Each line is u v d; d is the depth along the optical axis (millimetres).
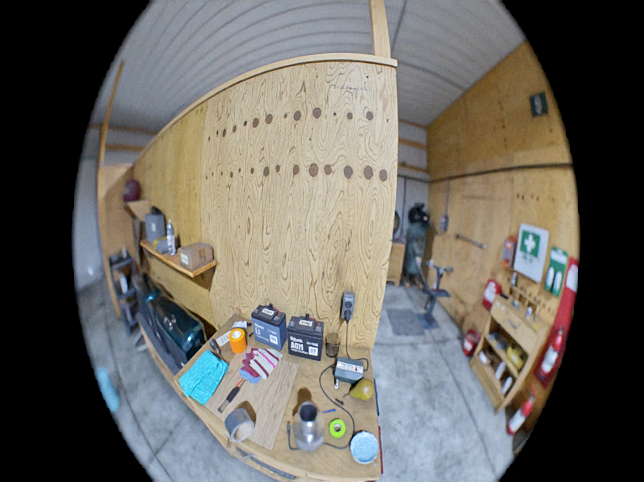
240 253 766
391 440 760
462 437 497
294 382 532
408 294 3078
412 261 3300
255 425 332
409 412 955
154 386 562
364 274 676
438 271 2014
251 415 360
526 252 641
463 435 507
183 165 757
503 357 639
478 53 697
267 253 736
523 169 659
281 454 269
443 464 393
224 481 317
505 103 700
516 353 533
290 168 651
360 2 887
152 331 658
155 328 582
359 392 461
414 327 2093
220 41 1158
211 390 368
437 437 632
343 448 304
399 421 902
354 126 579
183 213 818
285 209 685
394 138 560
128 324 721
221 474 352
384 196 609
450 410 801
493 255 1290
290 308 767
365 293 690
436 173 3043
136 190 825
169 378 712
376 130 567
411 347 1737
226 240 771
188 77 1494
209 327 956
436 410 872
